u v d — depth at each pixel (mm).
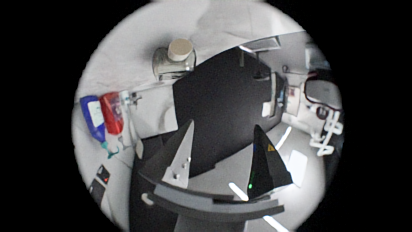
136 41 51
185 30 65
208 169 1847
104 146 188
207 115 1360
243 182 1474
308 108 1121
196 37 89
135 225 120
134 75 196
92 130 123
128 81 229
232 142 2100
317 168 865
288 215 442
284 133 3024
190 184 1525
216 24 56
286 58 1050
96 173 115
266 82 2123
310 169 996
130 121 764
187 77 1010
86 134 113
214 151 1718
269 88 2316
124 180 319
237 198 1151
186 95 1097
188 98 1125
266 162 65
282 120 4316
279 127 3618
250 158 2107
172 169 69
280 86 2912
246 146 2571
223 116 1676
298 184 719
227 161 2120
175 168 75
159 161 70
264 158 71
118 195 185
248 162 1987
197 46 125
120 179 281
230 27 60
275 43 389
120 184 256
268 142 82
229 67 1362
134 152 690
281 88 3046
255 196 63
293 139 2476
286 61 1197
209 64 1071
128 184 340
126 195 250
